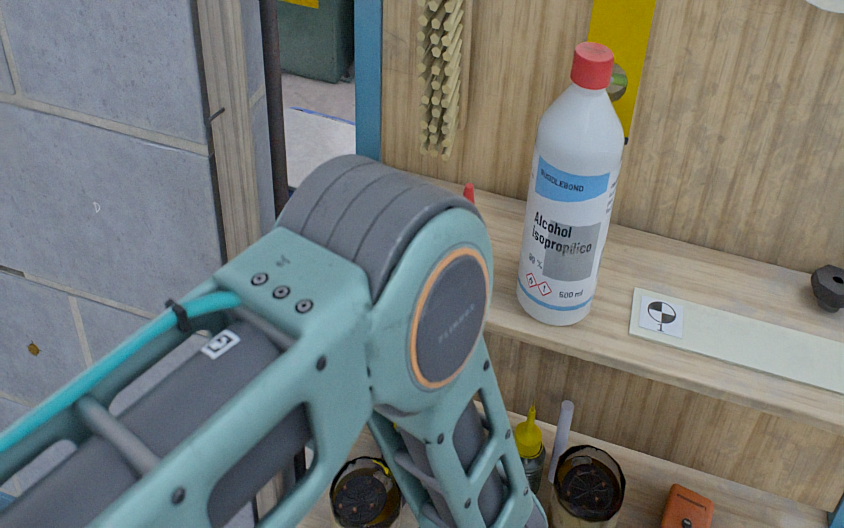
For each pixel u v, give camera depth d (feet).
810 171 2.402
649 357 2.228
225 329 1.098
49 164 2.487
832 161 2.365
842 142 2.327
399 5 2.543
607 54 1.949
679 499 3.046
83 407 0.980
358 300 1.060
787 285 2.500
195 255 2.492
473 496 1.518
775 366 2.219
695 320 2.338
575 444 3.319
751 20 2.232
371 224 1.131
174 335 1.098
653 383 3.014
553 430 3.366
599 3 2.129
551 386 3.185
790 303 2.437
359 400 1.101
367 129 2.802
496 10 2.450
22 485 3.651
